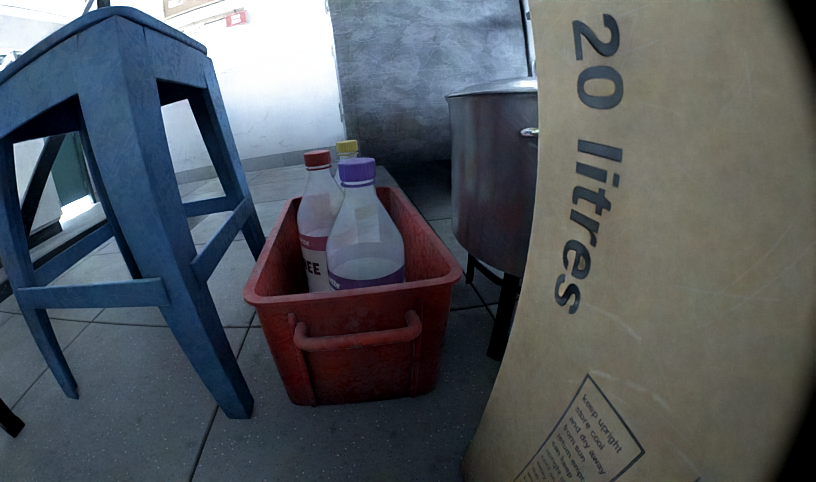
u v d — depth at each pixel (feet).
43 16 8.906
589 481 0.201
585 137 0.248
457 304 1.486
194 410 1.061
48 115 1.068
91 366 1.307
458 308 1.457
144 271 0.815
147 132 0.746
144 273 0.818
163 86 1.410
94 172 1.468
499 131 0.781
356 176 0.827
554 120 0.297
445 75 2.408
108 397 1.105
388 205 1.796
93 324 1.704
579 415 0.258
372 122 2.648
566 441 0.272
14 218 0.889
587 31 0.192
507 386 0.473
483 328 1.273
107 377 1.233
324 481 0.749
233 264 2.357
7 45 7.527
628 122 0.180
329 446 0.874
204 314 0.901
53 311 1.902
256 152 6.816
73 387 1.053
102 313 1.836
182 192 5.997
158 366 1.320
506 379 0.479
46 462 0.699
